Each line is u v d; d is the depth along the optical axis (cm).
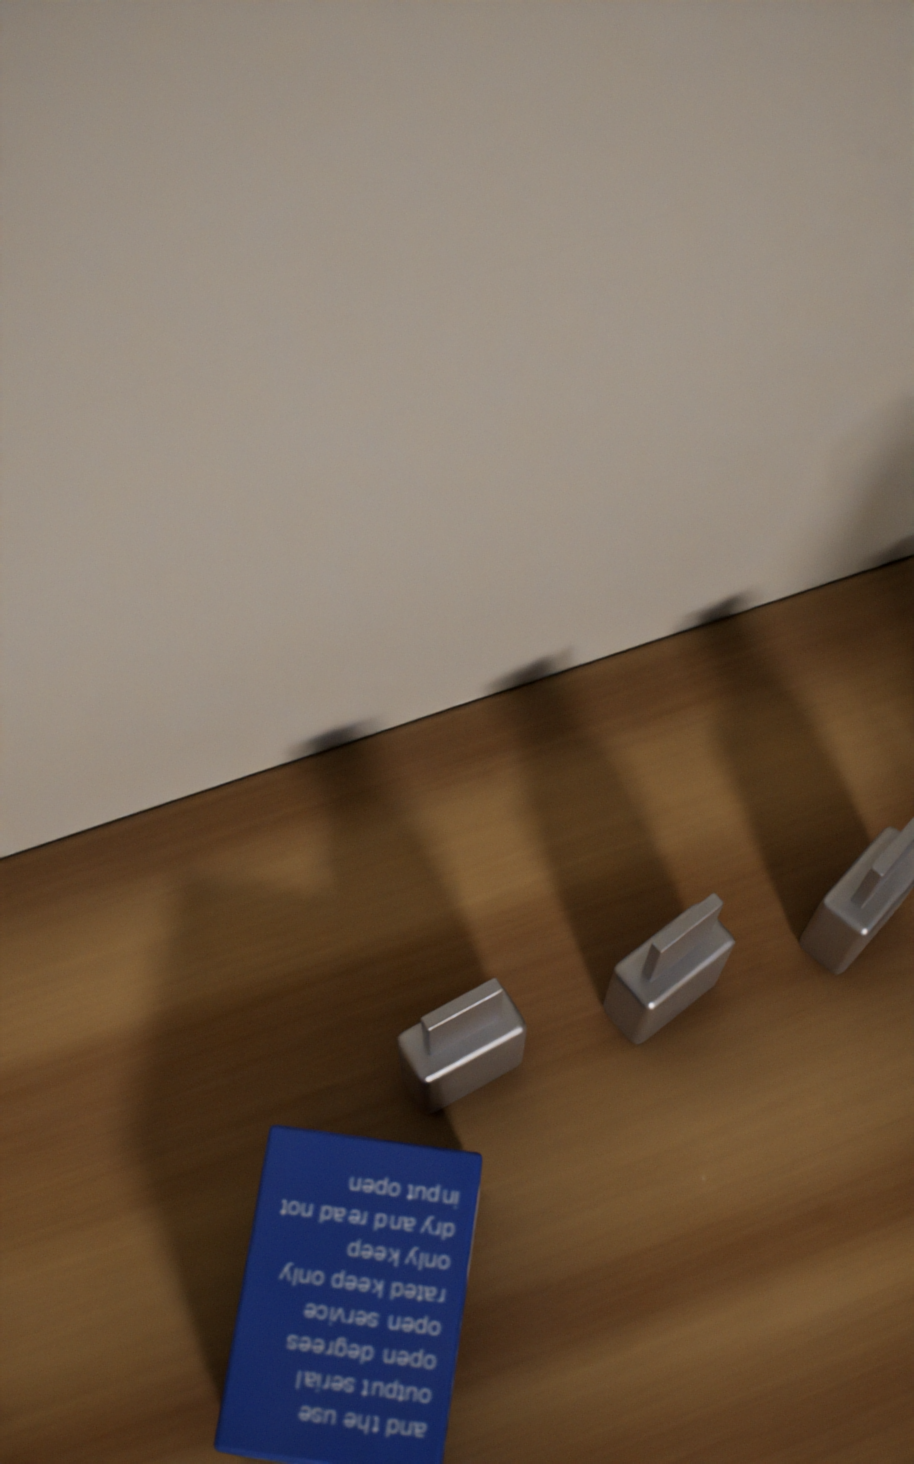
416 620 35.9
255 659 34.9
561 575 36.5
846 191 28.0
